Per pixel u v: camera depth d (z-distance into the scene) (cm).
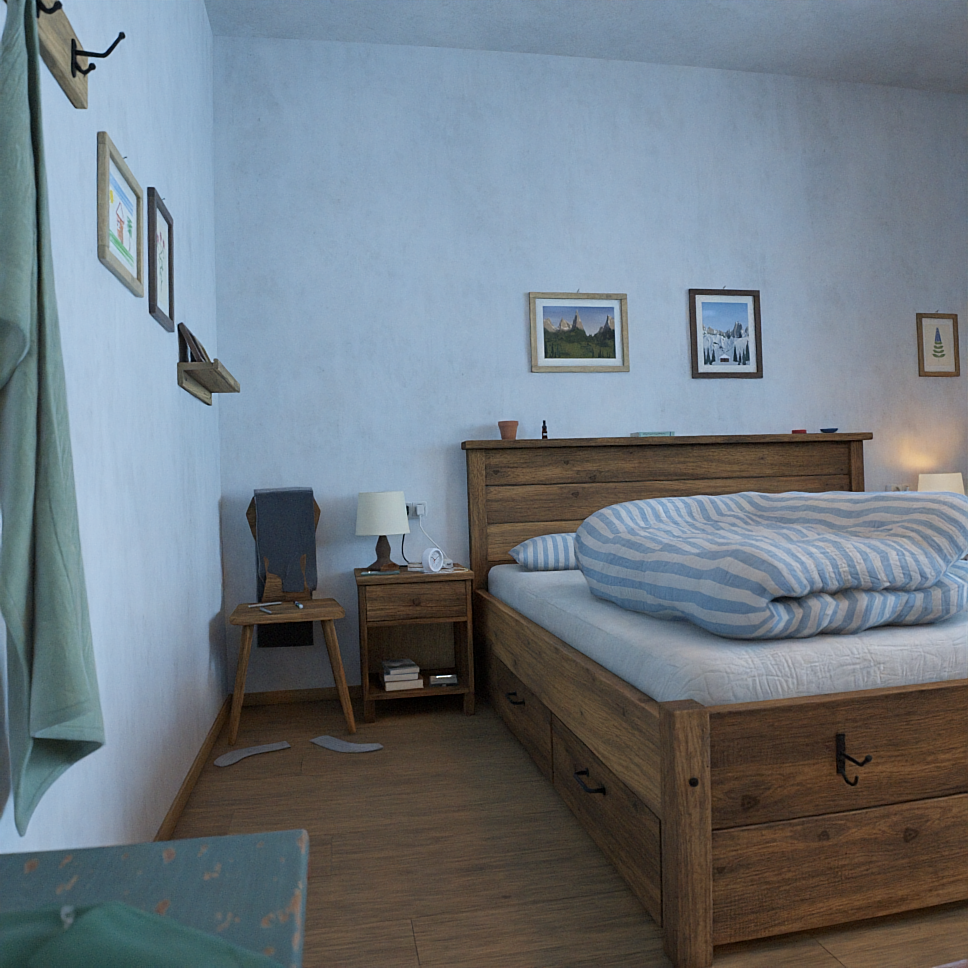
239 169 334.6
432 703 328.7
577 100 362.3
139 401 194.6
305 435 338.8
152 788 191.9
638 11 326.8
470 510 342.9
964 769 151.9
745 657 151.8
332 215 341.6
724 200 375.1
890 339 390.9
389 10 321.1
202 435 289.3
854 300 387.4
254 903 66.8
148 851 77.1
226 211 333.5
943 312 396.9
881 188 391.1
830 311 384.8
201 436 287.0
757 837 143.6
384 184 345.8
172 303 229.8
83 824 139.0
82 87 143.1
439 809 218.4
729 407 374.4
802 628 157.6
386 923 160.0
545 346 357.5
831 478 376.2
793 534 185.3
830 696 148.3
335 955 148.7
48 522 95.2
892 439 390.5
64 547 95.7
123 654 171.8
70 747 111.1
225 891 68.9
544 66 359.5
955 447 397.4
